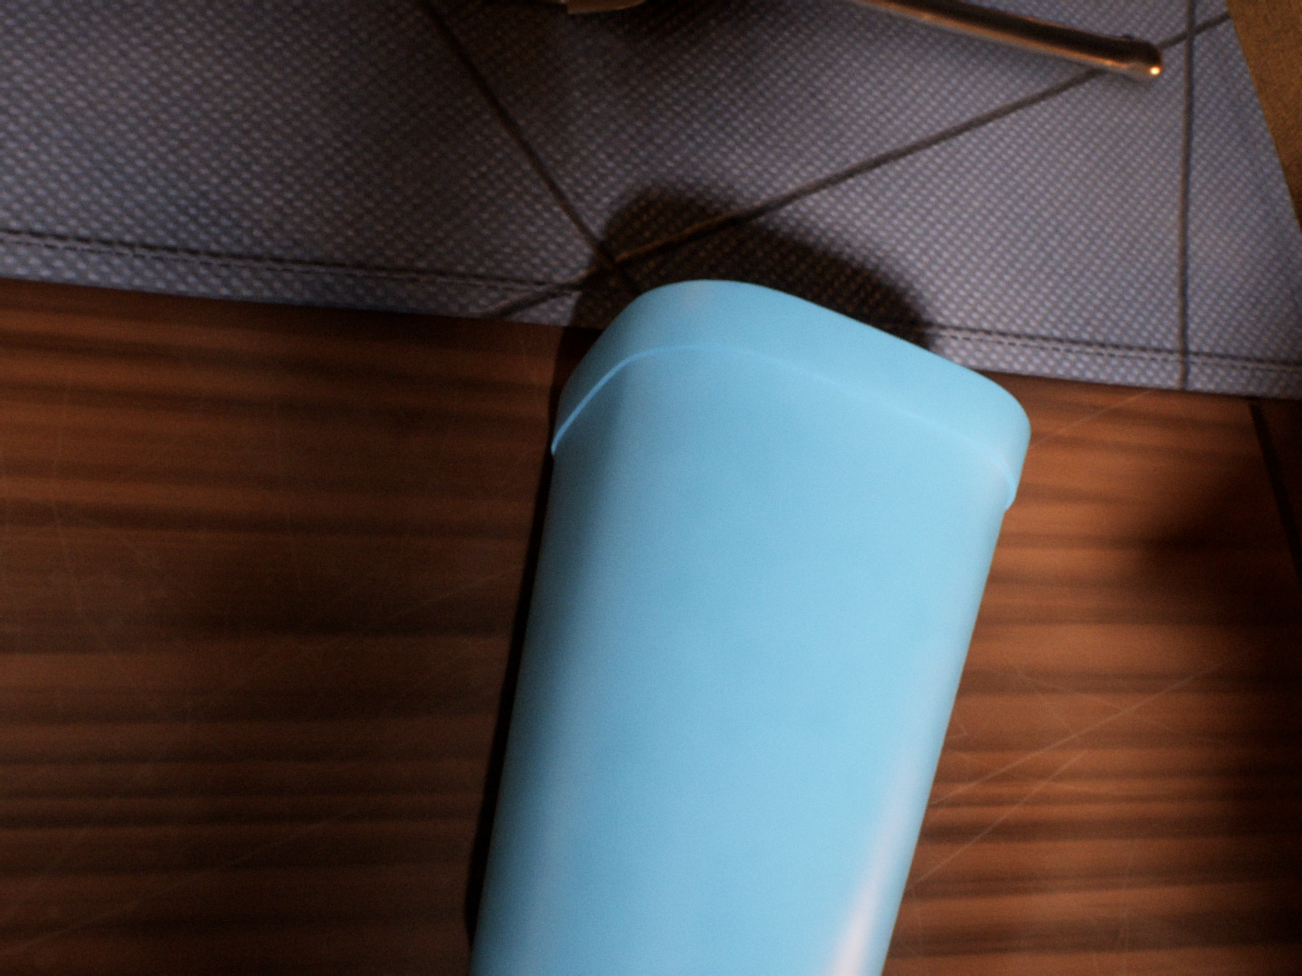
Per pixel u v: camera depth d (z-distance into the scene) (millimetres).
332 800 213
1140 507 286
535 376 253
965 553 196
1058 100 323
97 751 205
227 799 208
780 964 171
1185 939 250
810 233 283
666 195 275
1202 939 252
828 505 189
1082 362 293
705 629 180
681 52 292
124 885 199
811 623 183
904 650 188
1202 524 290
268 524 226
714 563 183
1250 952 254
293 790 212
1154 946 248
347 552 229
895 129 303
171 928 199
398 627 227
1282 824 267
